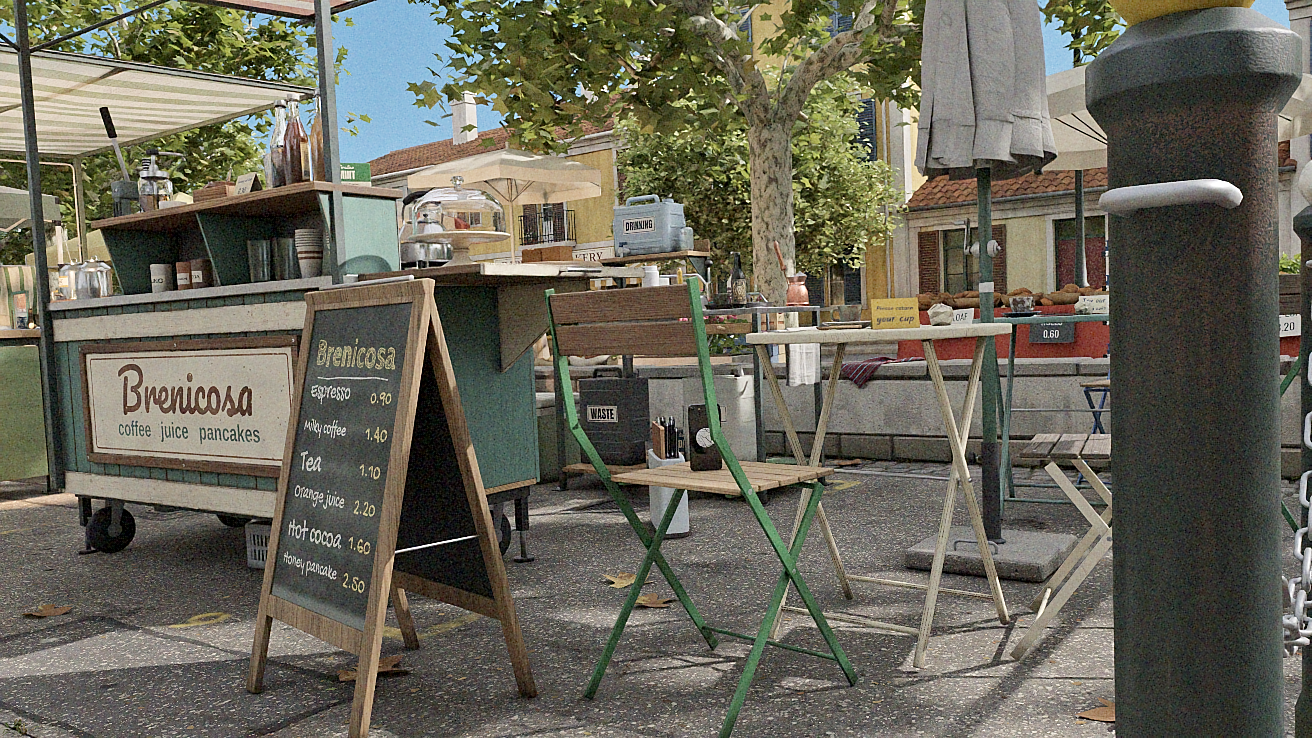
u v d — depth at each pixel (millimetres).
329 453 2122
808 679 2146
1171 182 446
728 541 3518
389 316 2023
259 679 2206
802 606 2689
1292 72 476
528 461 3322
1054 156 2930
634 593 2159
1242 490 489
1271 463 495
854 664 2227
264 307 2974
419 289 1931
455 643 2499
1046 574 2833
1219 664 495
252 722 2042
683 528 3605
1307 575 1162
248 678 2225
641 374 6153
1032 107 2846
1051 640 2332
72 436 3719
